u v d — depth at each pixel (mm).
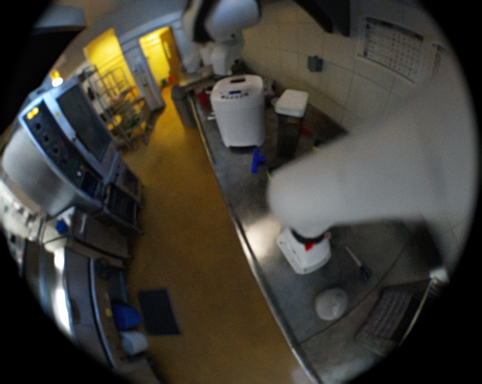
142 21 1942
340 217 136
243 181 653
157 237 1383
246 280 1022
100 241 832
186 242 1327
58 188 559
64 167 572
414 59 151
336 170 132
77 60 1607
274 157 714
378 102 396
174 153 2278
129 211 1434
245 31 1109
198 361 437
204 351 534
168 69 5086
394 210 70
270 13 692
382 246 321
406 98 54
